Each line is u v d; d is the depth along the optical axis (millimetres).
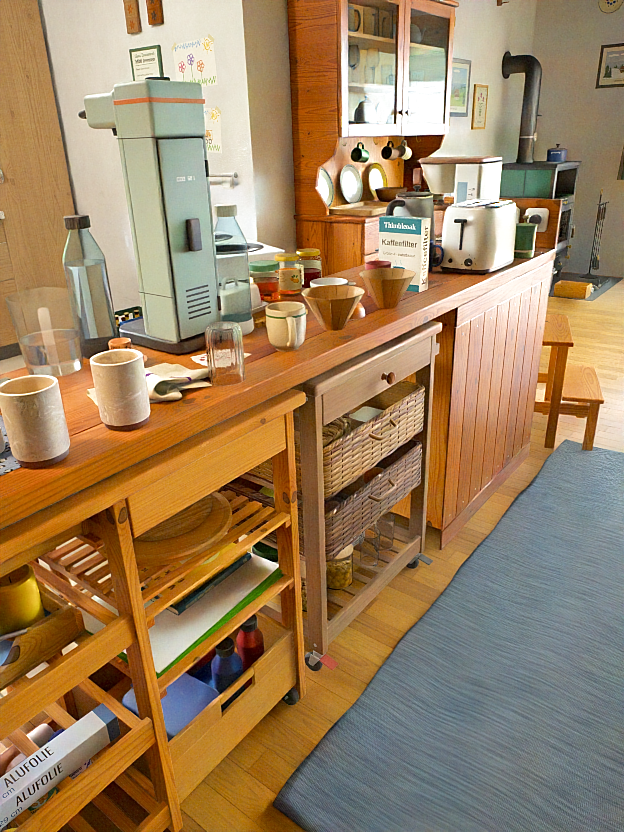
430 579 1901
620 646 1624
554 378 2537
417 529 1871
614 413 2970
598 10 5117
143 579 1104
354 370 1324
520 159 5287
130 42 3353
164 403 1023
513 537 2068
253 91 3031
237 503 1326
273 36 3052
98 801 1210
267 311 1224
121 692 1458
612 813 1229
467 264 1861
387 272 1593
